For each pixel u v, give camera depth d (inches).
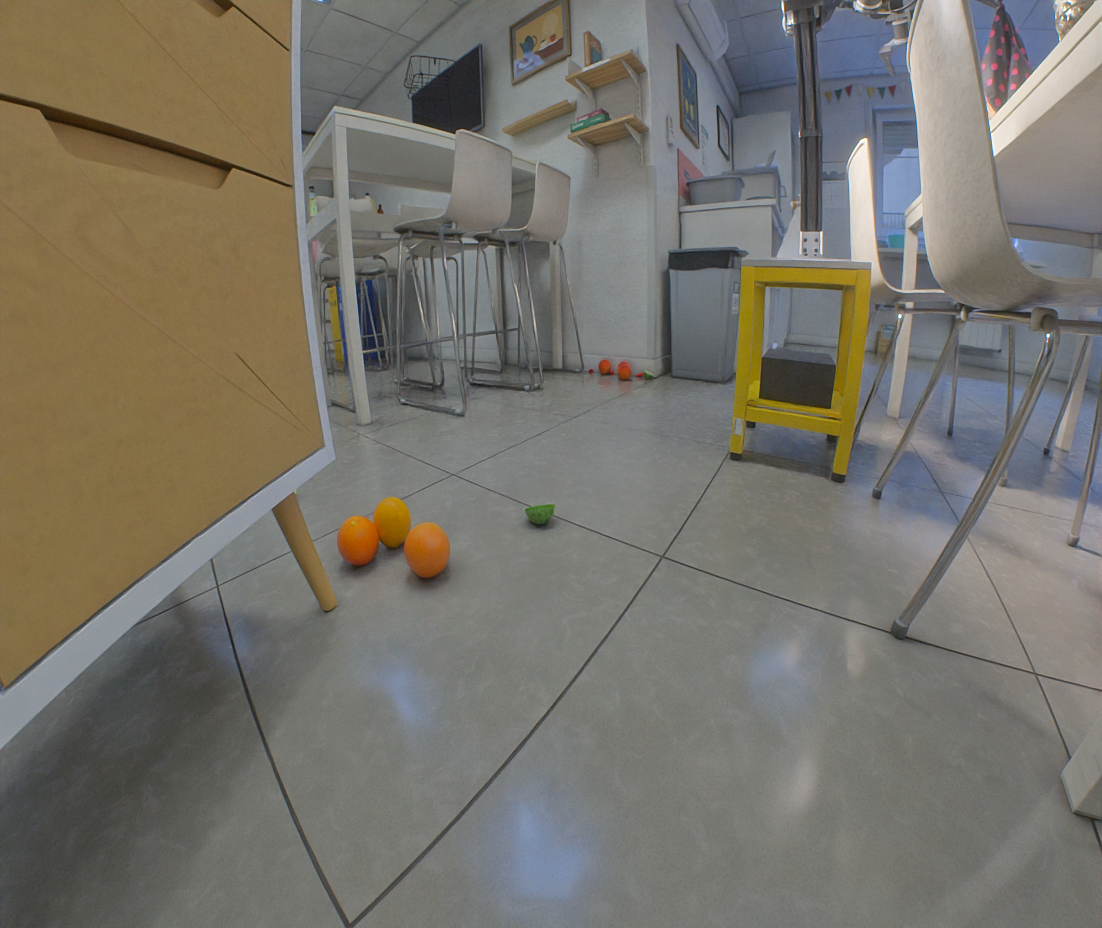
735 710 14.16
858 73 102.77
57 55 4.40
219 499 11.61
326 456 18.94
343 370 122.76
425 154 67.13
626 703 15.29
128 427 8.04
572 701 15.62
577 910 8.46
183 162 9.51
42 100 4.38
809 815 9.65
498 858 9.94
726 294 70.04
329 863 9.22
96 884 5.97
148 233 8.30
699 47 89.95
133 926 5.54
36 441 5.36
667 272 82.97
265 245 13.84
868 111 106.23
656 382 77.96
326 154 58.78
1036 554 17.24
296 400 16.46
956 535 13.20
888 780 9.70
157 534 8.88
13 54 3.37
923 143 16.06
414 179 80.09
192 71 8.72
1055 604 13.14
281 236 14.84
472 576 24.18
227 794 10.49
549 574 24.11
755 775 11.47
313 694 15.50
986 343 94.76
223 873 8.02
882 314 122.68
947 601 16.47
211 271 11.05
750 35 98.22
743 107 137.20
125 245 7.57
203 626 18.51
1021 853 5.47
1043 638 11.76
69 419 6.24
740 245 78.19
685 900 8.31
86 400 6.72
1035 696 9.59
